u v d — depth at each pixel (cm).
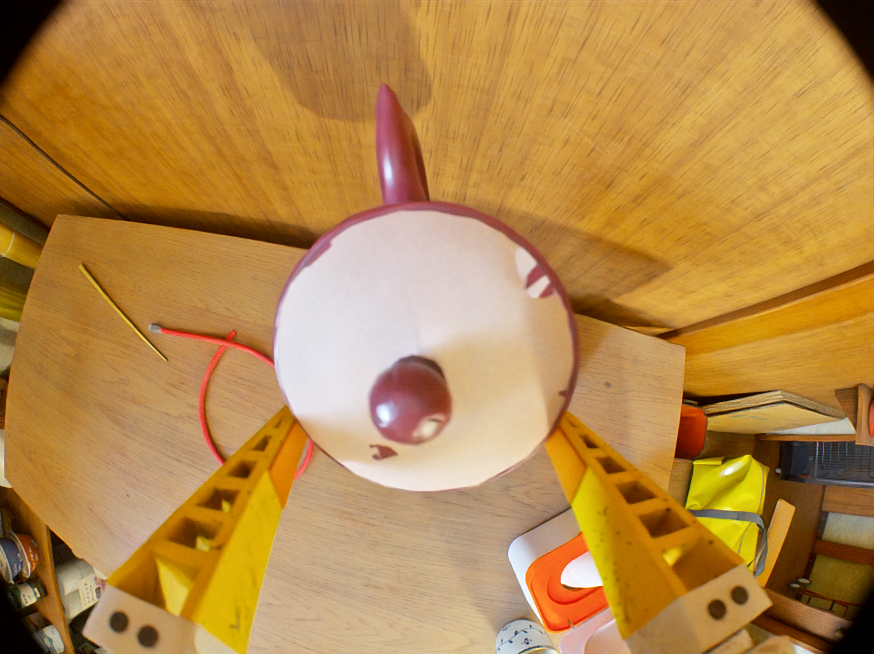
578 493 8.0
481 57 15.3
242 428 36.7
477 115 20.2
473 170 26.4
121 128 21.9
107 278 37.8
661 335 52.4
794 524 116.9
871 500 75.8
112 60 12.7
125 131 22.5
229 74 17.4
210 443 35.2
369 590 34.2
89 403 33.8
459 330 7.3
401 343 7.4
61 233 37.9
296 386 8.5
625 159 20.1
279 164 29.5
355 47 15.6
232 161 29.3
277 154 27.8
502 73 16.2
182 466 34.6
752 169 15.1
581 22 11.3
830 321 24.0
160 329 36.7
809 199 13.9
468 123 21.1
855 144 7.4
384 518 36.4
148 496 32.8
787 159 12.5
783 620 61.5
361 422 8.1
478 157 24.6
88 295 36.9
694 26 8.6
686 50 10.2
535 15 11.7
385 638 32.7
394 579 34.8
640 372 42.9
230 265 40.4
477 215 7.4
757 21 6.1
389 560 35.3
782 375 53.9
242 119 22.7
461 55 15.4
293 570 33.7
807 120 9.0
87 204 42.0
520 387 7.8
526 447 8.7
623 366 42.8
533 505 38.2
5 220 40.4
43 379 32.7
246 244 41.1
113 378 35.3
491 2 11.5
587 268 38.2
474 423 7.9
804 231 17.0
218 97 19.8
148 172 31.4
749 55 8.2
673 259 30.2
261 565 5.9
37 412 31.3
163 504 33.0
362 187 32.1
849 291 17.5
